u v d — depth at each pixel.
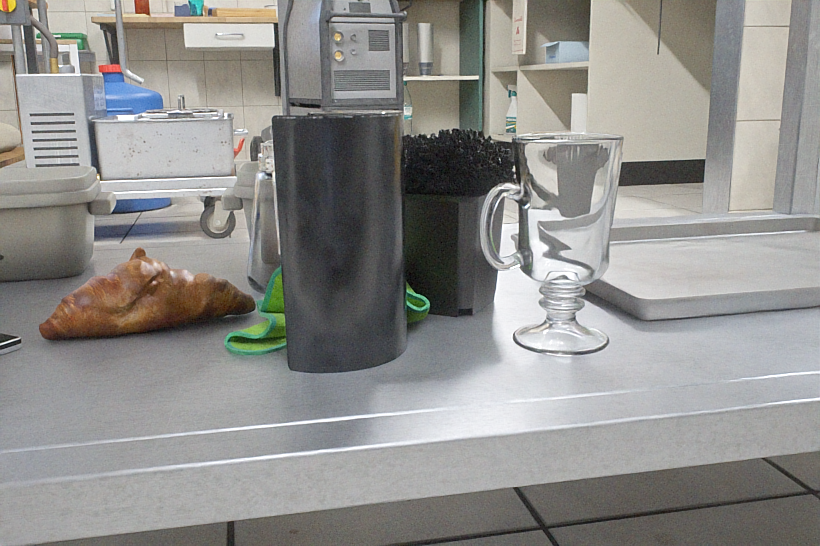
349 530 0.787
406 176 0.634
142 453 0.416
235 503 0.413
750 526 0.785
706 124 3.336
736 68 2.225
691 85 3.283
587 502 0.833
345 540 0.770
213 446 0.423
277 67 4.416
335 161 0.502
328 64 3.026
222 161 2.230
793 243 0.910
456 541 0.766
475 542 0.764
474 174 0.614
